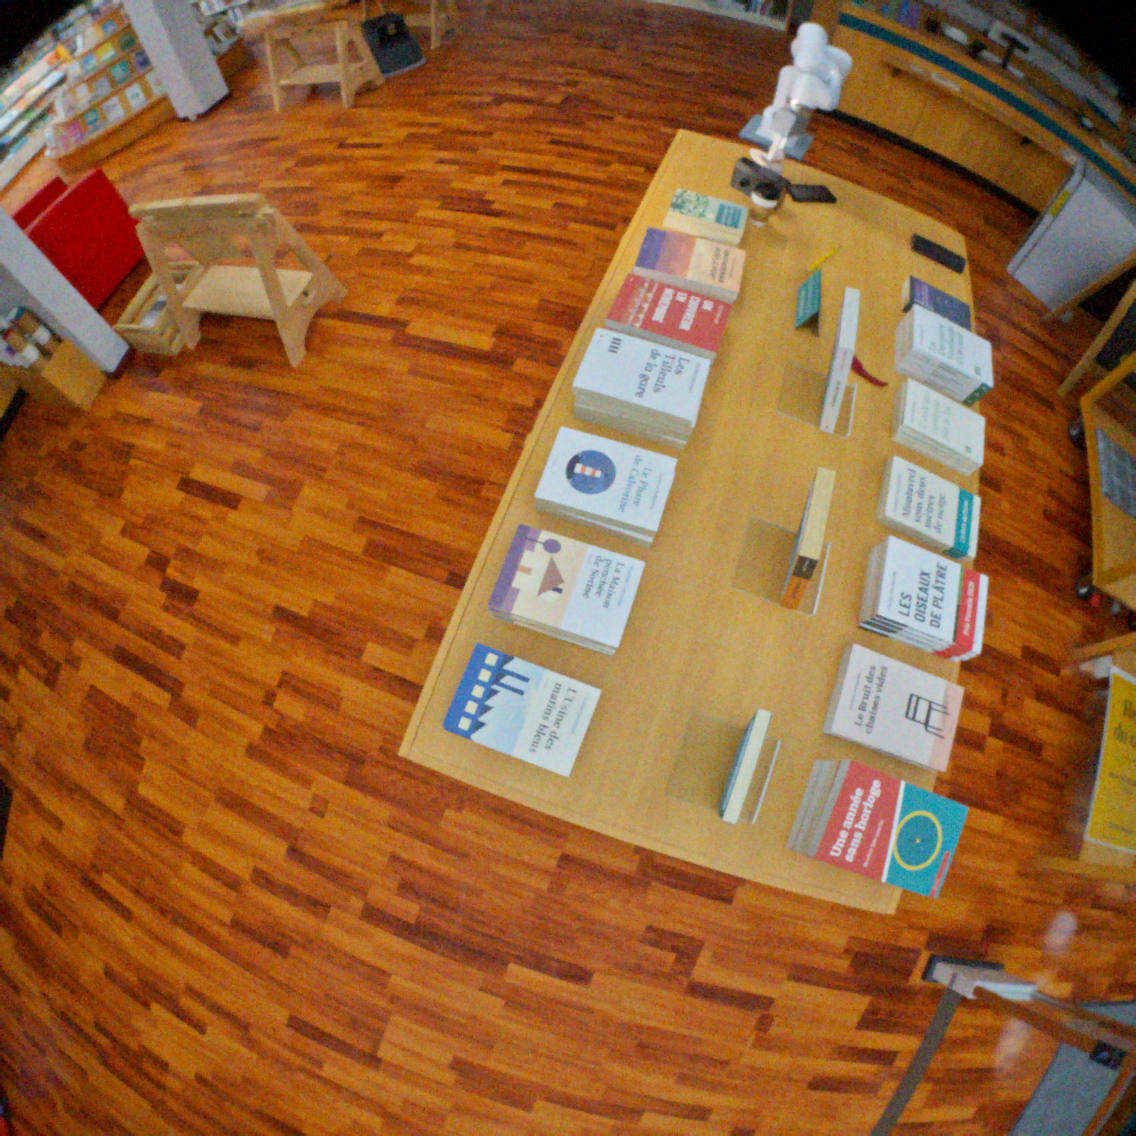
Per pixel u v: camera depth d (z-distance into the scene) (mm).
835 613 917
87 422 2033
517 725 844
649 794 862
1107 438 1638
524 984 1500
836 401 898
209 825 1628
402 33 2482
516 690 856
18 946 1492
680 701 893
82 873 1582
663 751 876
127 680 1748
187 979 1498
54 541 1898
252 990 1495
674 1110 1374
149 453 1963
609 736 885
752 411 1009
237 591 1807
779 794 853
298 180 2346
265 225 1445
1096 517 1574
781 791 854
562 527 965
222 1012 1472
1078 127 1373
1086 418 1682
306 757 1674
